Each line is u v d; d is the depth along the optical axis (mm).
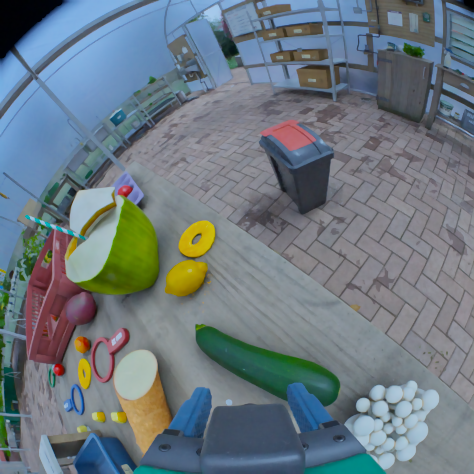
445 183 1034
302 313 240
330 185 1294
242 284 277
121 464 179
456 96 792
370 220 1116
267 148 961
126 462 192
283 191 1375
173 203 397
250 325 253
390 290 945
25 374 1995
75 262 203
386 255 1013
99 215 197
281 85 2023
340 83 1715
